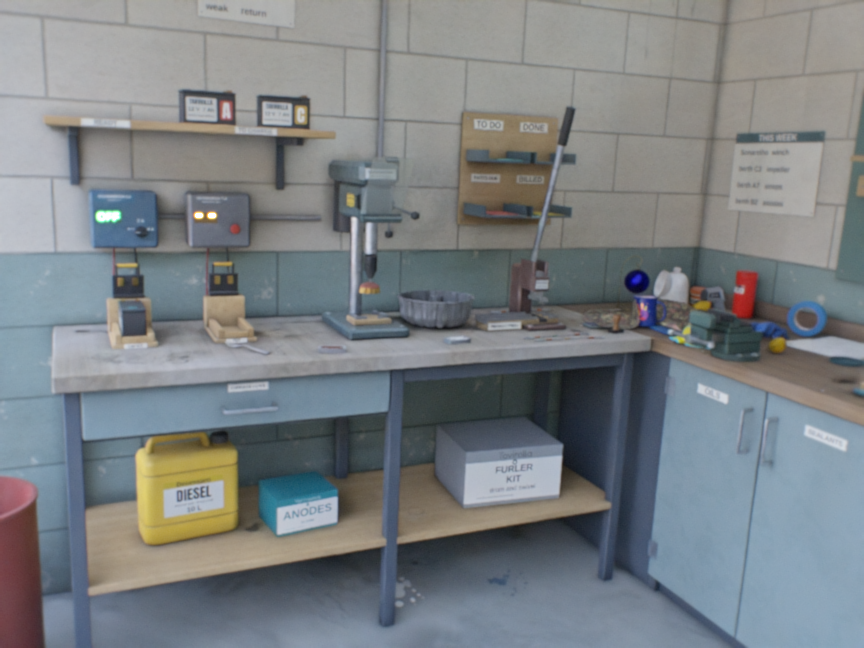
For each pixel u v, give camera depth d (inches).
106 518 101.18
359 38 106.60
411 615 104.17
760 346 104.50
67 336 94.00
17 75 91.95
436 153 114.37
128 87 96.75
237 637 98.01
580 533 128.43
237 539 97.16
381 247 114.00
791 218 119.68
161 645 95.88
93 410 81.47
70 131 86.13
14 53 91.40
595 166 125.48
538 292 109.94
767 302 124.52
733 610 97.90
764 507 92.65
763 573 93.29
